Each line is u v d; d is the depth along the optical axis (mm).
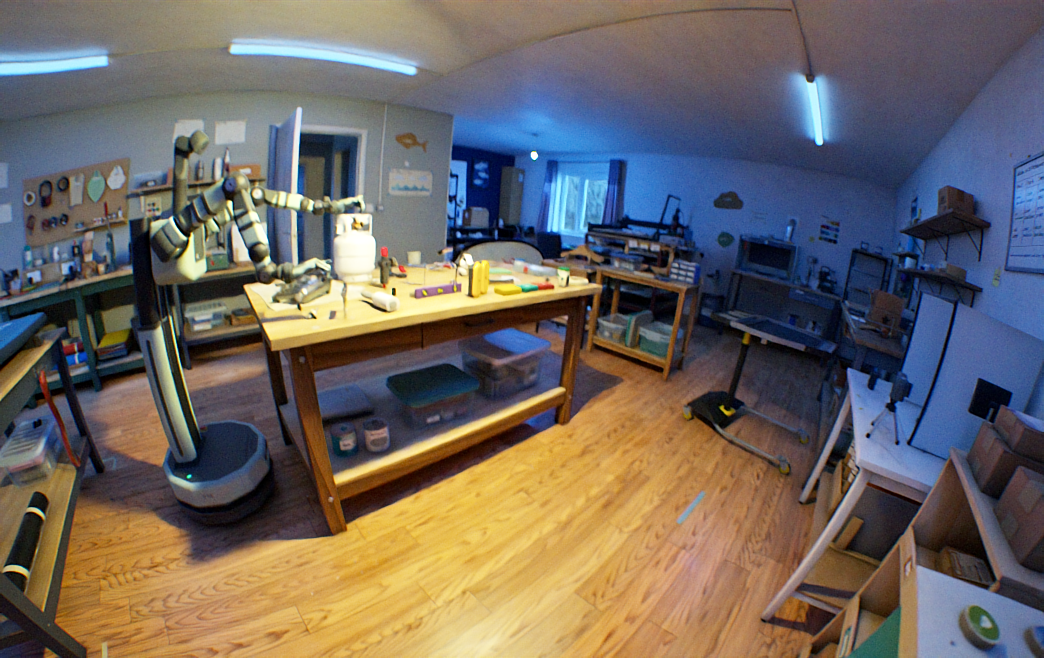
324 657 744
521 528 1414
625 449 2006
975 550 332
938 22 414
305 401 1041
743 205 4393
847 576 817
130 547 760
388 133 3524
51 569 323
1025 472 180
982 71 436
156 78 1361
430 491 1570
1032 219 371
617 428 2217
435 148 3992
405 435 1558
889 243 3063
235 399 2013
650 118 3370
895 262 2782
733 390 2233
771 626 885
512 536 1368
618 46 1871
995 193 609
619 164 5452
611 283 4907
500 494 1602
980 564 283
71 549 540
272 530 1169
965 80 561
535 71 2489
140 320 863
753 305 4471
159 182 2020
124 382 1835
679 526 1438
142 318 865
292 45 1691
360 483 1284
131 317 2123
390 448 1455
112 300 1930
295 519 1258
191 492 978
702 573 1180
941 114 950
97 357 1727
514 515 1483
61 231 1308
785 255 3980
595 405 2484
